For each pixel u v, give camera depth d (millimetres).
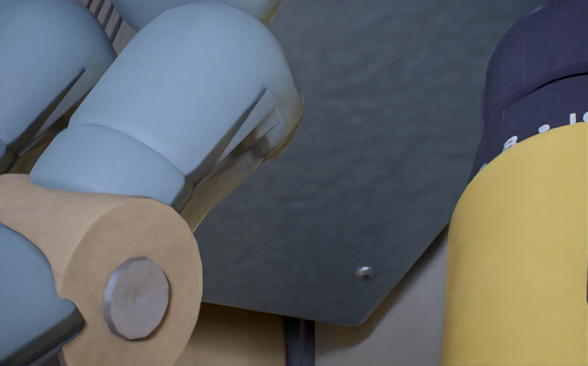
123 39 333
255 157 107
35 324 90
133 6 116
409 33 297
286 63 108
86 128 101
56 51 116
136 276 96
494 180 231
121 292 95
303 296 377
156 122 100
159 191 99
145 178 99
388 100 314
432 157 331
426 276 382
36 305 91
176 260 100
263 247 357
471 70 307
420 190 341
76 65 117
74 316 93
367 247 360
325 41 297
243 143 105
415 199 344
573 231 210
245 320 462
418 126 322
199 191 104
